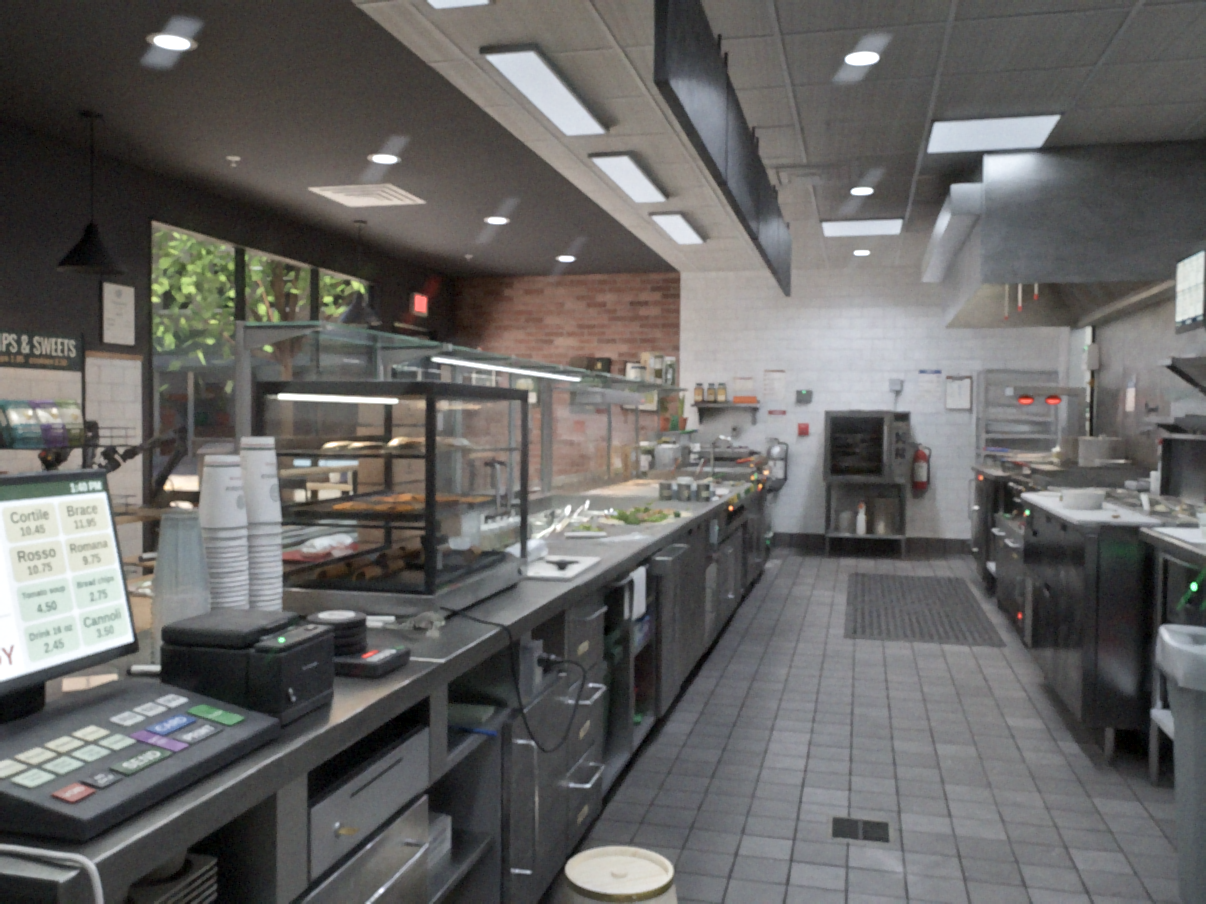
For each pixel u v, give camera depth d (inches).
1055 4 145.35
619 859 88.15
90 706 51.08
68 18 153.66
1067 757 155.00
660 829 126.48
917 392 393.28
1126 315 283.32
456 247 358.28
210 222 273.01
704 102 138.47
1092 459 257.92
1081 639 150.11
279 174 252.00
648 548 140.60
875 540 398.27
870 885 111.88
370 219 308.64
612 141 219.37
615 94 187.47
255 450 78.02
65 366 167.59
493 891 89.90
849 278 398.13
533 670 91.74
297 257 315.21
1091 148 218.39
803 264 390.61
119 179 239.45
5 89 187.64
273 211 297.81
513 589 101.66
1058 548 168.58
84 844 40.61
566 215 299.93
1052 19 150.79
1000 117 197.79
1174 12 147.95
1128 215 217.04
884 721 172.81
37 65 174.54
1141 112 195.63
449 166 242.45
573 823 109.59
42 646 49.19
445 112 199.46
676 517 175.21
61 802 41.37
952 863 117.55
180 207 260.95
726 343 410.25
